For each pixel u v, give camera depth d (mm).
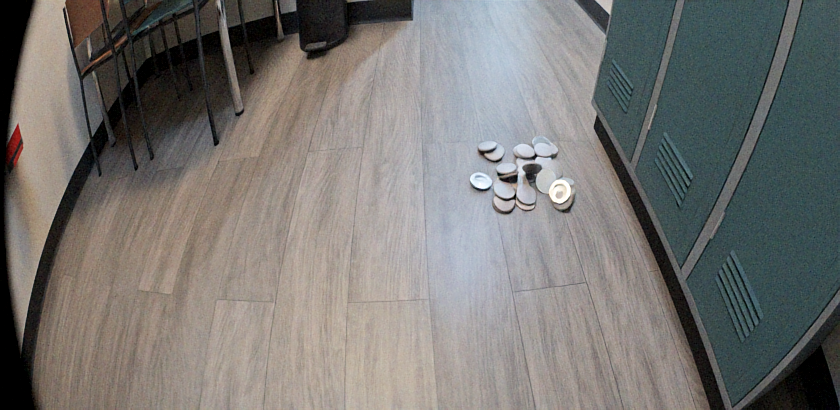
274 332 661
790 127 411
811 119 361
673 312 790
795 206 410
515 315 764
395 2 1621
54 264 472
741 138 536
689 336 733
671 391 661
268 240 805
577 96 1355
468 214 929
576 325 758
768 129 464
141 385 464
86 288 523
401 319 730
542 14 1901
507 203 946
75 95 632
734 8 501
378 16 1646
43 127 371
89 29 501
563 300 796
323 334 681
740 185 547
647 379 681
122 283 602
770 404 611
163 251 713
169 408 469
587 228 937
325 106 1175
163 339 563
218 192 880
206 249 752
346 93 1233
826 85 317
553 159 1098
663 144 791
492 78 1368
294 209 878
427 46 1503
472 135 1132
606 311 785
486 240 883
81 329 433
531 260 858
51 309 364
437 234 880
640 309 792
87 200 731
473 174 1010
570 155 1119
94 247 625
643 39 832
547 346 723
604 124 1089
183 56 1120
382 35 1558
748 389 490
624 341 738
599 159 1124
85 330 442
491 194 980
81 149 740
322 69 1339
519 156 1074
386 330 710
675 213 760
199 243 758
